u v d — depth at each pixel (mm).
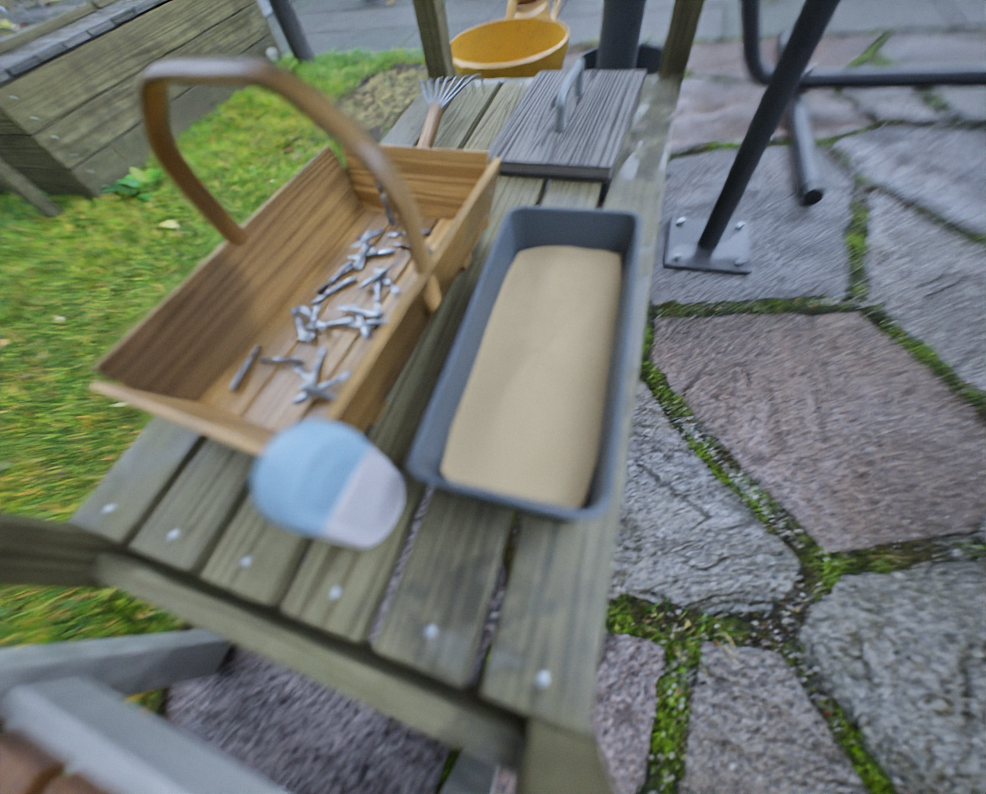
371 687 247
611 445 228
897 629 430
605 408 277
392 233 446
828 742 389
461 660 240
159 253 1007
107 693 322
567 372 305
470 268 432
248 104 1496
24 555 277
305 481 180
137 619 541
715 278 734
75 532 304
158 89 243
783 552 483
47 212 1176
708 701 417
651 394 624
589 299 342
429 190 437
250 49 1575
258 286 389
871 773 373
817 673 419
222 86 1501
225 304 365
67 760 262
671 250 775
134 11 1212
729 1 1445
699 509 522
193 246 1029
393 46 1654
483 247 448
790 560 478
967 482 496
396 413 342
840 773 377
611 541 265
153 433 366
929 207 760
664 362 650
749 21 883
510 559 514
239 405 345
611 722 419
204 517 313
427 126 556
